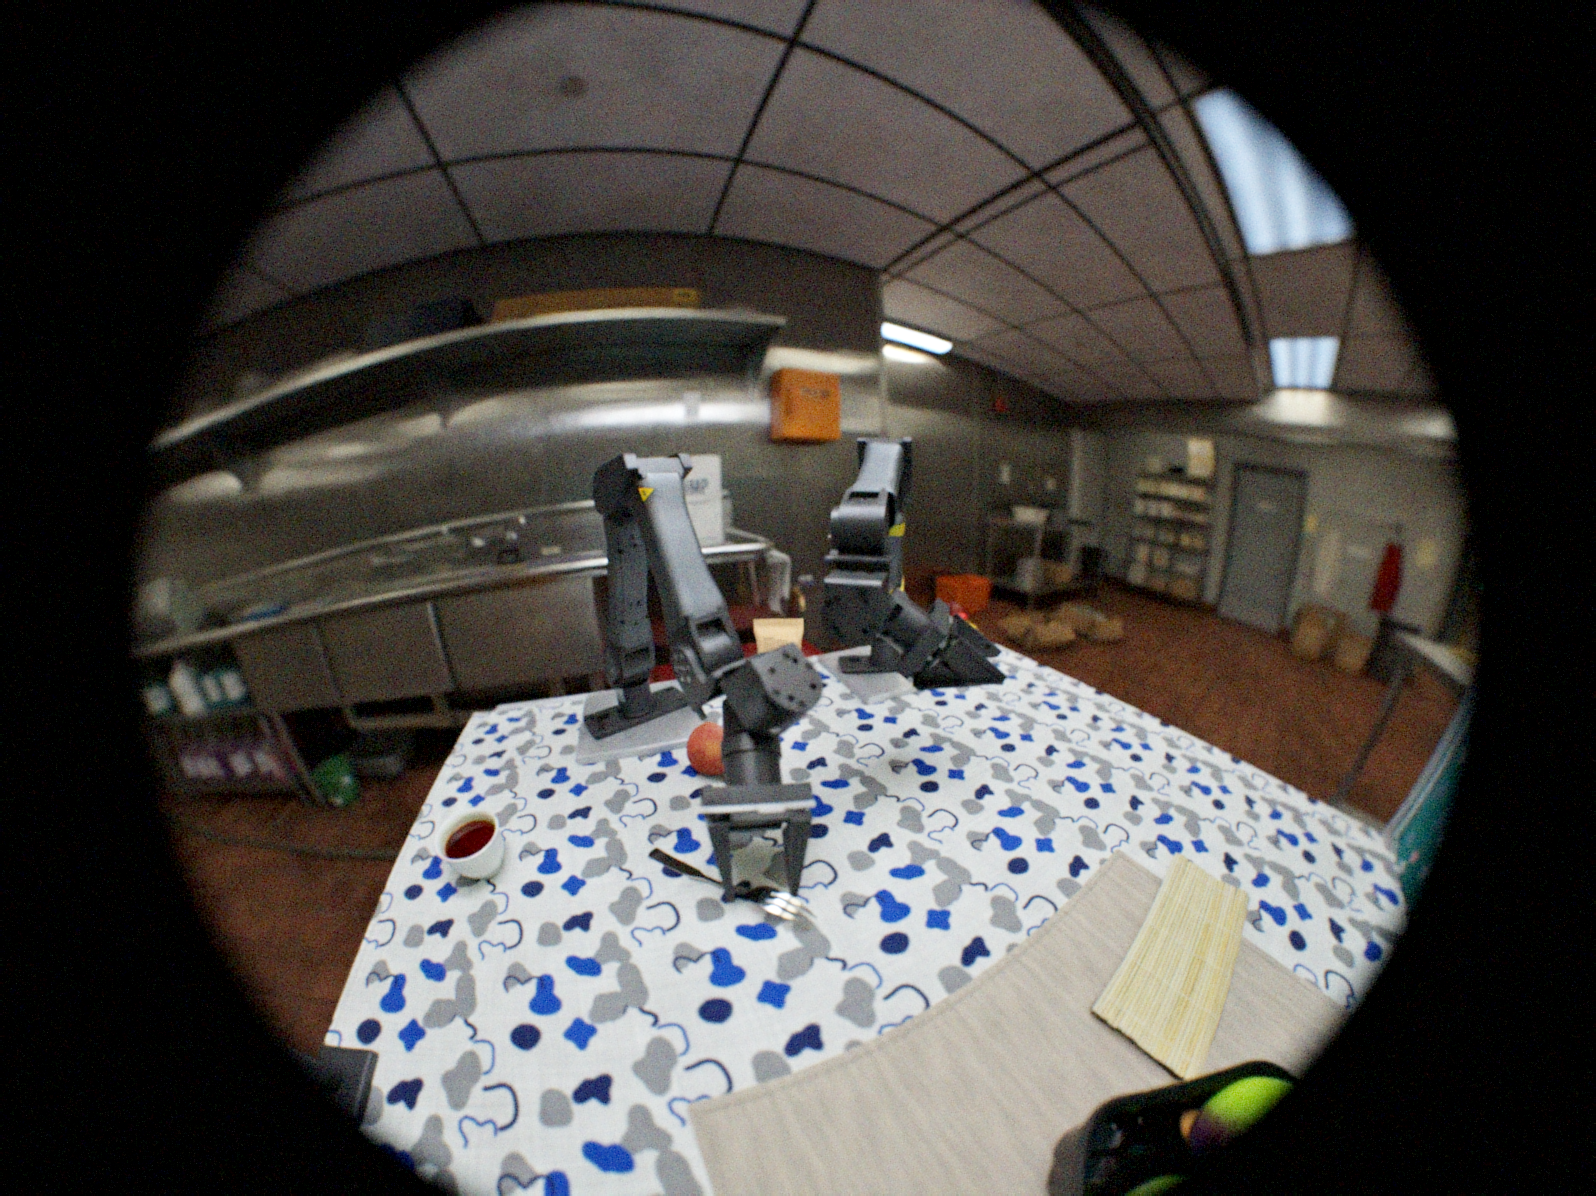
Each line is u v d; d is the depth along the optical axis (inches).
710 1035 7.09
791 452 78.07
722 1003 8.25
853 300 72.07
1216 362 62.70
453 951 7.20
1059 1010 6.46
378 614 31.55
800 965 9.82
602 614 50.57
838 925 11.43
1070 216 36.18
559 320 40.87
